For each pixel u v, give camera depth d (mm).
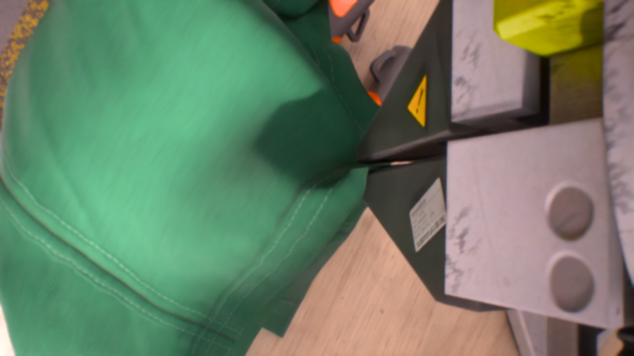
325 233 156
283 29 164
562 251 63
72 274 185
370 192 135
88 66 168
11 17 916
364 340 268
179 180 179
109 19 167
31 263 179
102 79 169
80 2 167
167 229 183
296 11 190
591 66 65
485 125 85
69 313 184
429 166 102
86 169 175
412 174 110
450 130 95
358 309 262
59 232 182
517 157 70
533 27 61
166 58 169
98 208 183
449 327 295
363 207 227
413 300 279
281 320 237
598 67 64
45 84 170
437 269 97
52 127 170
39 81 171
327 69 189
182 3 165
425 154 126
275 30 163
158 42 168
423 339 287
